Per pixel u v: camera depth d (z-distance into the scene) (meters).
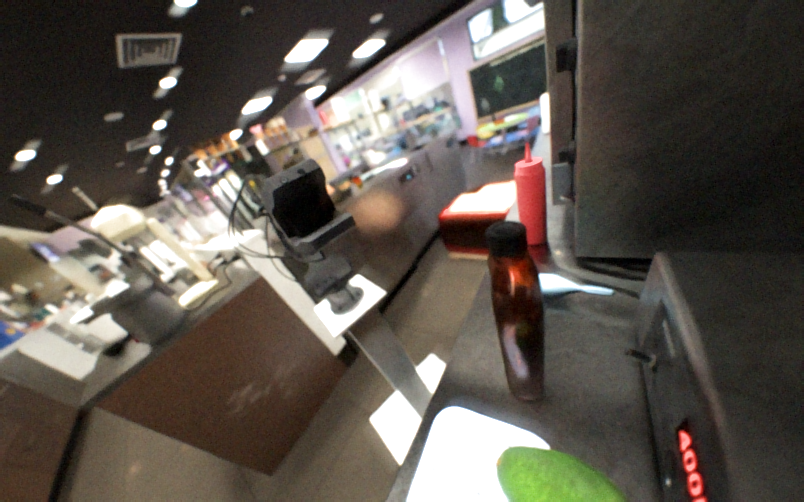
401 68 5.698
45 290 4.769
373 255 1.647
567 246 0.423
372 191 1.577
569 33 0.299
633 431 0.197
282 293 1.128
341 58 4.768
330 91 7.013
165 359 0.781
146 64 2.305
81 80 2.081
